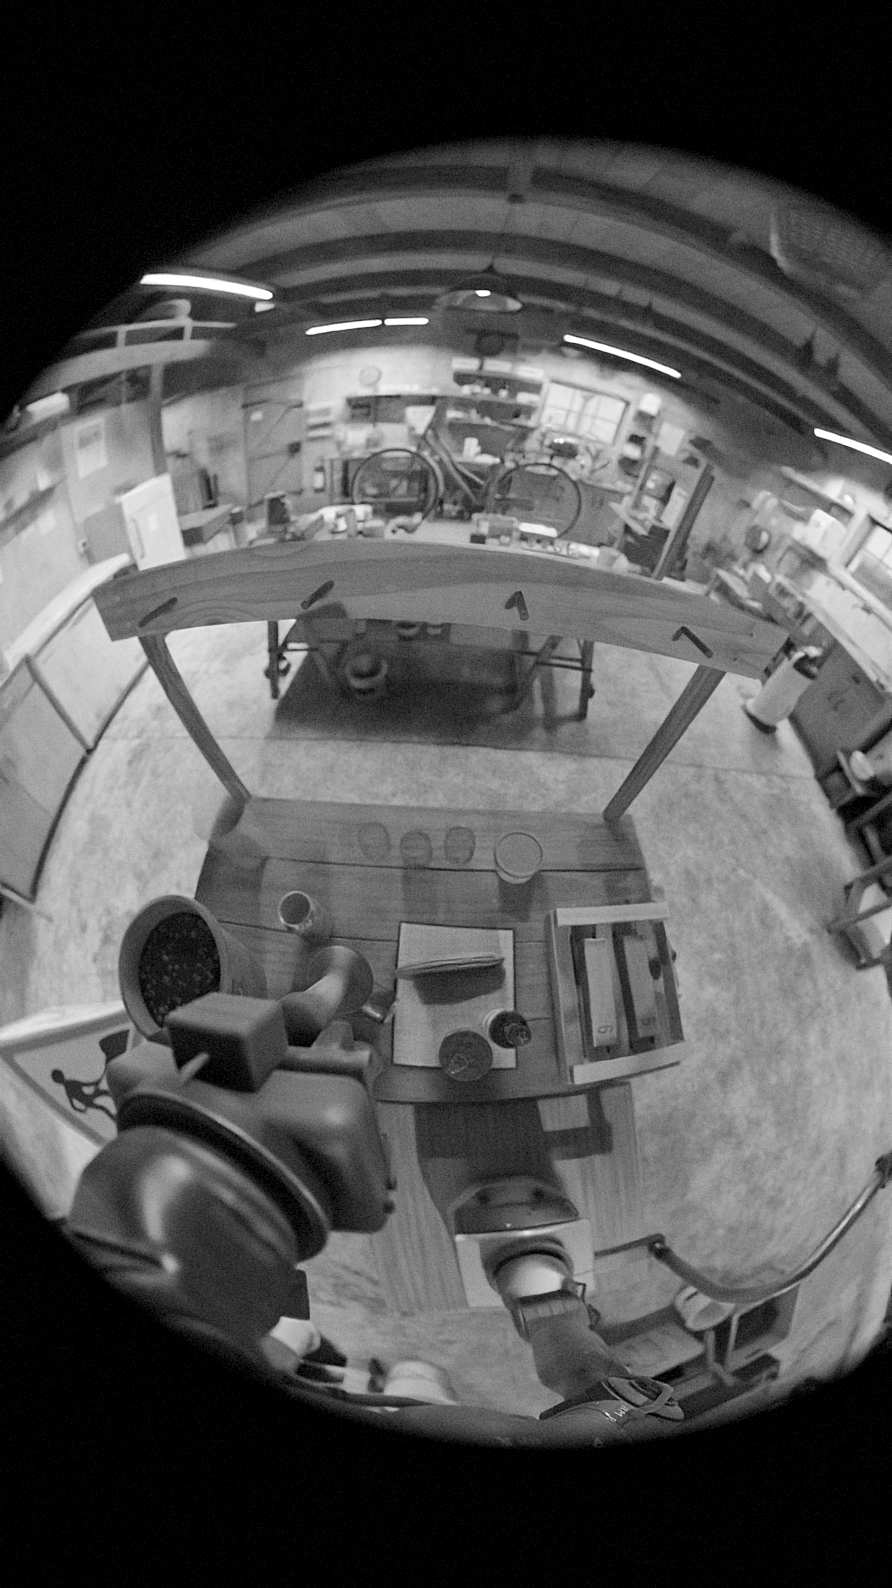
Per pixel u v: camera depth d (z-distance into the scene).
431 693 1.954
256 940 0.502
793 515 2.854
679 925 1.525
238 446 2.155
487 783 1.712
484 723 1.915
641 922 0.697
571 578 0.340
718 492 3.593
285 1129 0.055
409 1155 0.427
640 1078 1.120
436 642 1.809
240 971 0.375
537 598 0.357
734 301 0.602
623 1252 0.266
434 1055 0.487
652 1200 0.808
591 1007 0.547
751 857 1.836
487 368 2.129
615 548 1.802
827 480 2.243
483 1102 0.531
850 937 1.546
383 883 0.631
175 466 1.811
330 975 0.278
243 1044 0.066
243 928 0.504
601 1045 0.512
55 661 0.677
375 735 1.714
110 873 0.913
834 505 2.281
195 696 1.556
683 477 1.135
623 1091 0.578
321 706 1.734
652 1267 0.590
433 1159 0.434
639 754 2.055
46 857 0.725
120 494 0.738
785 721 2.766
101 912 0.807
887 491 1.620
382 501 3.453
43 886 0.652
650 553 1.525
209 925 0.344
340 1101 0.072
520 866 0.662
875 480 1.703
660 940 0.665
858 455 1.746
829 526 2.249
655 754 0.638
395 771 1.630
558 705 2.123
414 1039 0.494
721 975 1.423
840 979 1.508
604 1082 0.515
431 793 1.613
